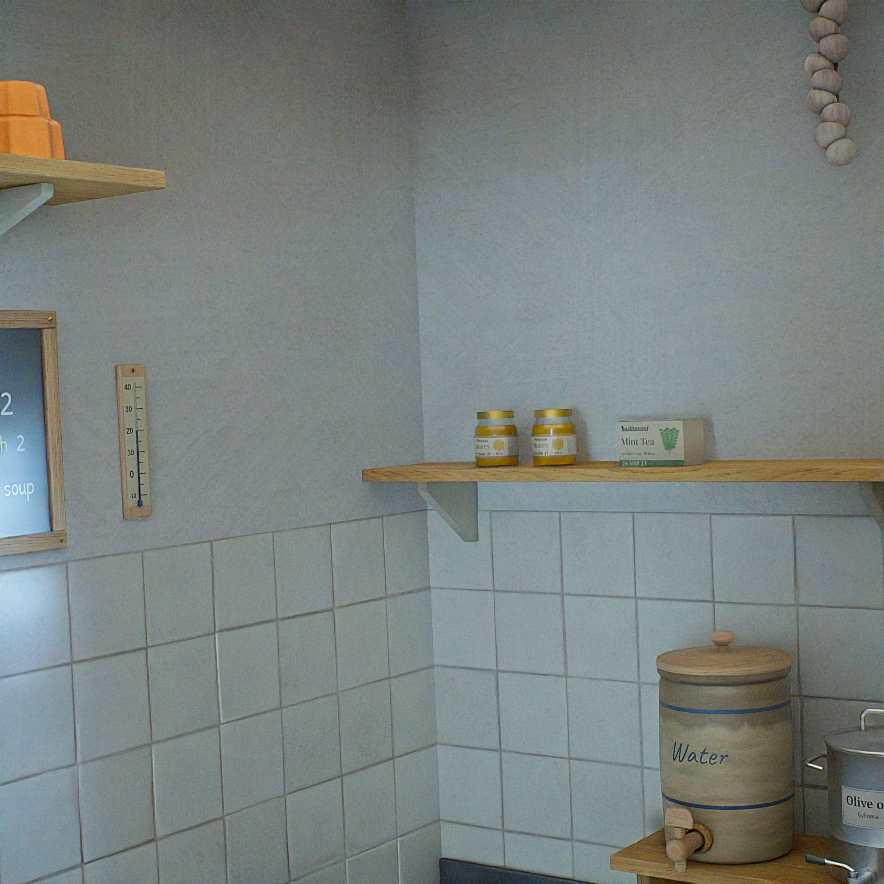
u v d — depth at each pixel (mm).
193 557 2587
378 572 2975
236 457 2676
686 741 2504
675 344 2771
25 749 2306
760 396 2683
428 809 3092
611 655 2875
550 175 2902
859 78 2553
